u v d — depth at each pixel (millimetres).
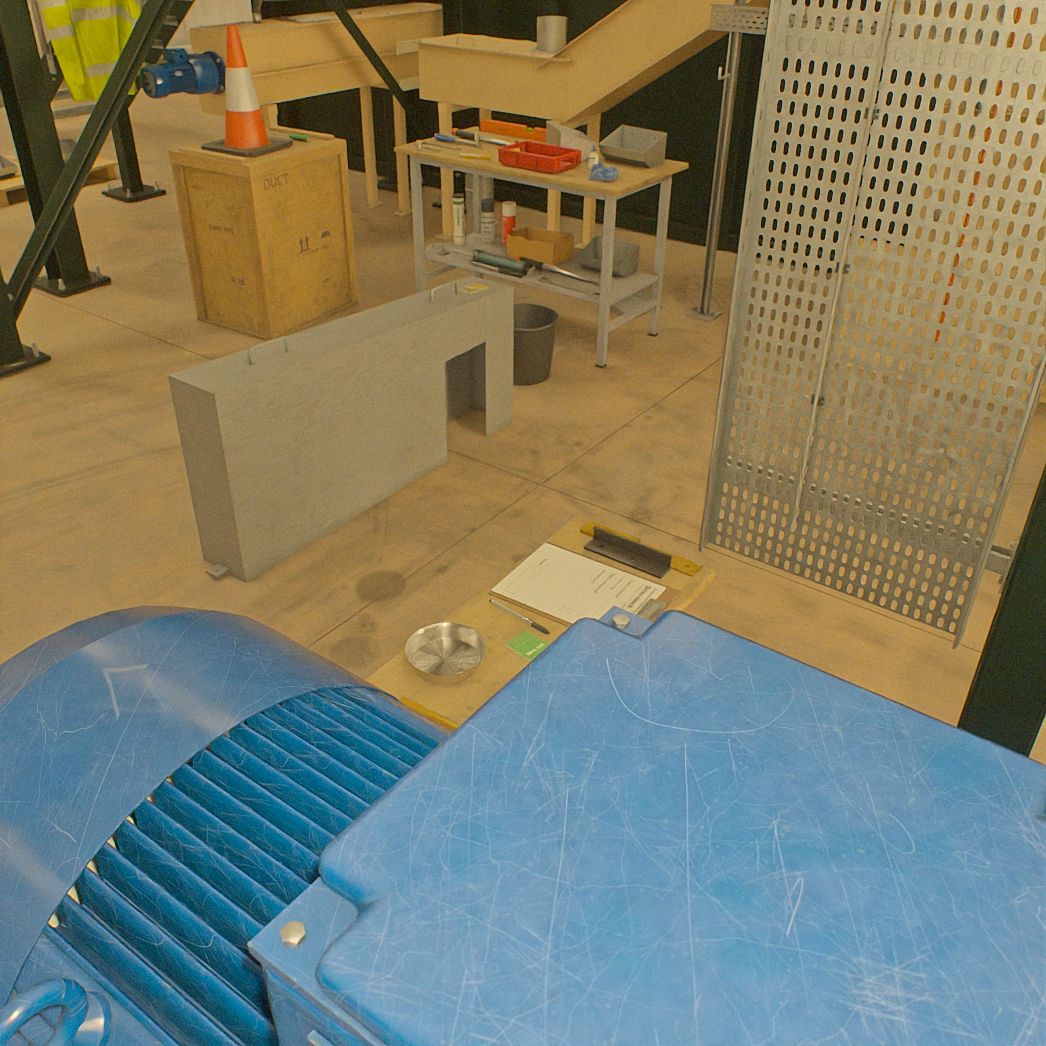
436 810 622
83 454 3748
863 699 712
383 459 3433
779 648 2854
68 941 873
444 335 3482
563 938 548
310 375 3016
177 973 855
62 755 978
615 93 5126
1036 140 3879
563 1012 512
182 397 2843
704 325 4929
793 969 534
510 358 3865
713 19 4365
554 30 5220
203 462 2928
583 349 4655
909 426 1981
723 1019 510
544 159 4170
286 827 929
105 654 1086
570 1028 505
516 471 3686
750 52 5352
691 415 4094
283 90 5440
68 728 1001
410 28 6044
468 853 595
